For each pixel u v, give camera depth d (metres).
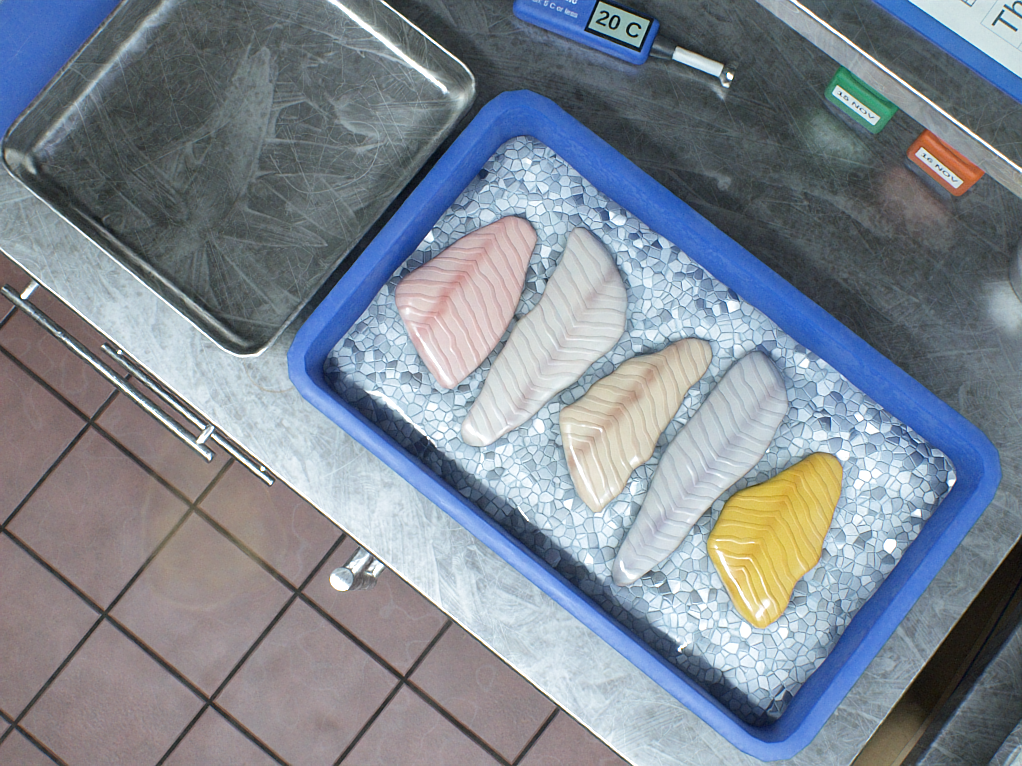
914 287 1.295
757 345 1.261
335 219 1.303
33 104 1.274
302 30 1.328
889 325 1.290
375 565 1.593
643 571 1.225
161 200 1.306
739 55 1.325
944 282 1.295
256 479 2.173
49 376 2.196
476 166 1.276
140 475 2.175
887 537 1.239
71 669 2.136
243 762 2.116
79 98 1.313
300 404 1.282
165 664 2.136
